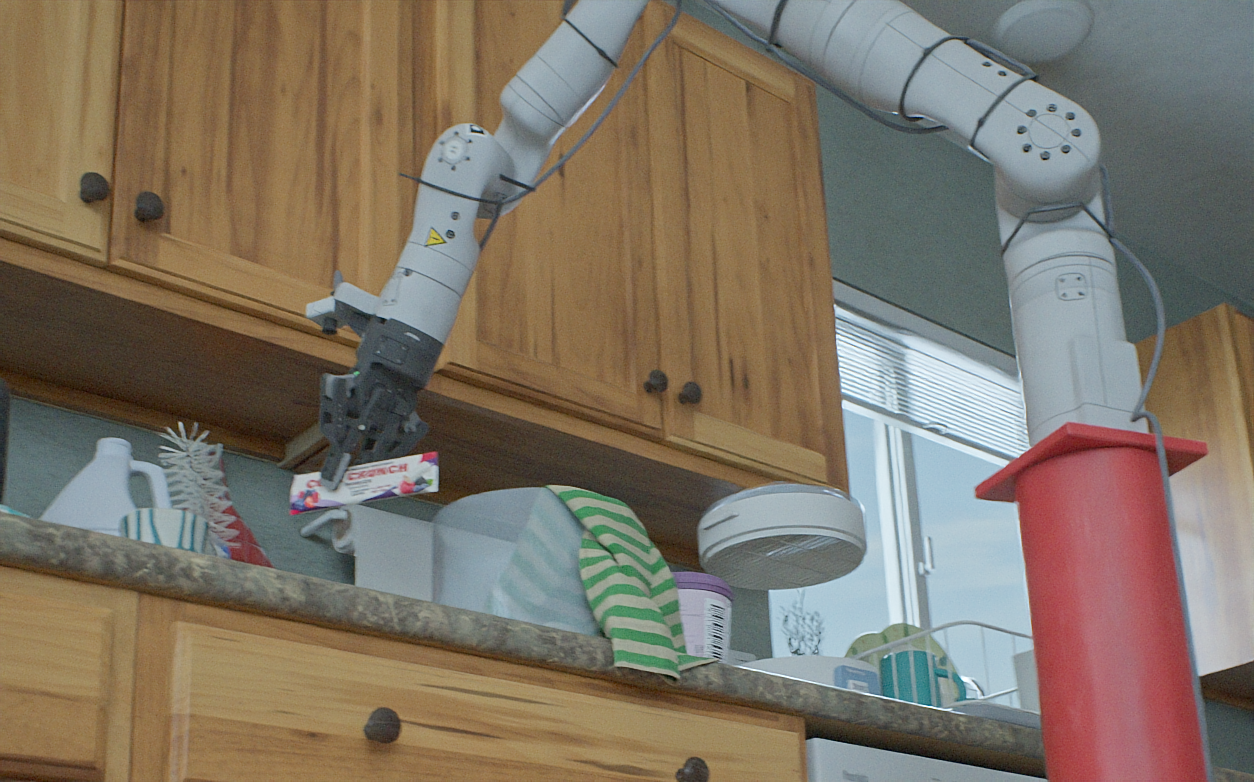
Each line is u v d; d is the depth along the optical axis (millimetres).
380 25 2083
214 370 1982
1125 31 3213
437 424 2154
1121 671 1283
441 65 2142
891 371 3311
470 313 2055
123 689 1321
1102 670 1288
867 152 3309
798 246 2547
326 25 2034
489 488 2360
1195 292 4097
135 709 1323
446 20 2163
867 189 3275
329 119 1998
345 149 2002
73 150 1747
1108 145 3573
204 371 1983
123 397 2036
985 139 1454
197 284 1809
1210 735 3588
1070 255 1414
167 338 1903
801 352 2483
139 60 1831
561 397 2121
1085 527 1324
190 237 1823
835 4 1516
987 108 1456
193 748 1325
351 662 1444
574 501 1724
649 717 1659
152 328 1879
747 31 1592
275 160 1928
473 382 2047
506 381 2069
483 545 2244
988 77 1466
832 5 1517
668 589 1790
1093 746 1277
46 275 1713
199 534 1567
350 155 2005
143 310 1791
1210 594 3408
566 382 2133
